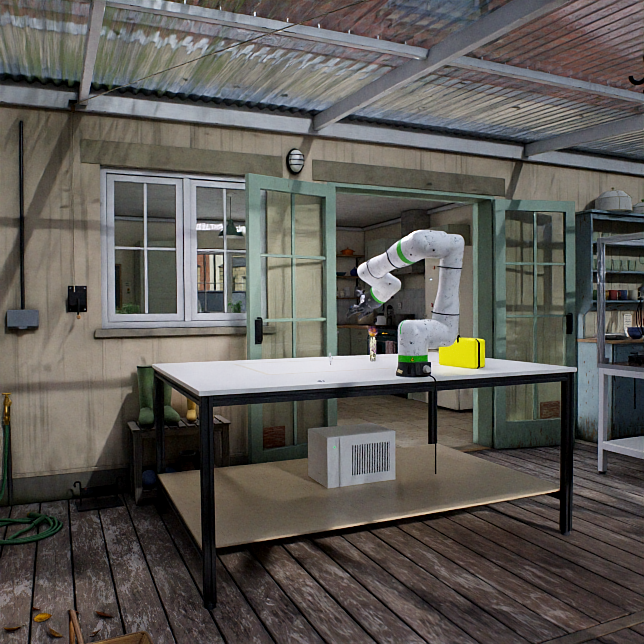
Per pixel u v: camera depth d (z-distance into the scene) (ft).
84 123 12.362
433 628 7.240
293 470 11.651
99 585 8.429
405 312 29.513
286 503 9.658
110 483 12.688
